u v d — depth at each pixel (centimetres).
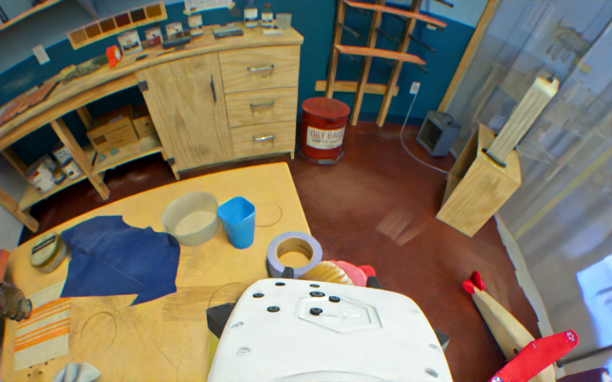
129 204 55.5
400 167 166.6
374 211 154.0
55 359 46.3
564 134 161.4
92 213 54.7
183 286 51.0
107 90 75.7
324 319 11.1
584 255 168.4
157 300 50.2
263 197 56.8
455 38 93.4
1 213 107.7
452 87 137.4
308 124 131.4
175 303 50.2
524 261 156.2
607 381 141.1
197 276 51.6
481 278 148.7
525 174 186.0
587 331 148.8
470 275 148.5
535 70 94.3
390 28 93.4
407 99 155.8
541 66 95.1
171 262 51.6
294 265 53.1
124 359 47.3
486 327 141.4
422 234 152.6
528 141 166.0
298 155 162.9
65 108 73.0
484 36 85.9
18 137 71.4
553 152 210.1
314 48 110.0
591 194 202.7
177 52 69.6
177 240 53.4
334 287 14.2
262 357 8.8
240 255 53.1
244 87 99.9
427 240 151.8
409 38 95.9
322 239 146.7
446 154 172.2
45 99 63.0
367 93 150.8
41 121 71.7
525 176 184.8
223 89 100.5
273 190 57.5
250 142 138.8
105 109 113.2
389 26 92.0
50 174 115.4
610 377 142.2
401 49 106.1
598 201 201.8
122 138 123.1
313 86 141.9
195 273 51.8
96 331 48.2
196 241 53.4
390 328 10.9
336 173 160.2
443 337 15.4
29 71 60.0
